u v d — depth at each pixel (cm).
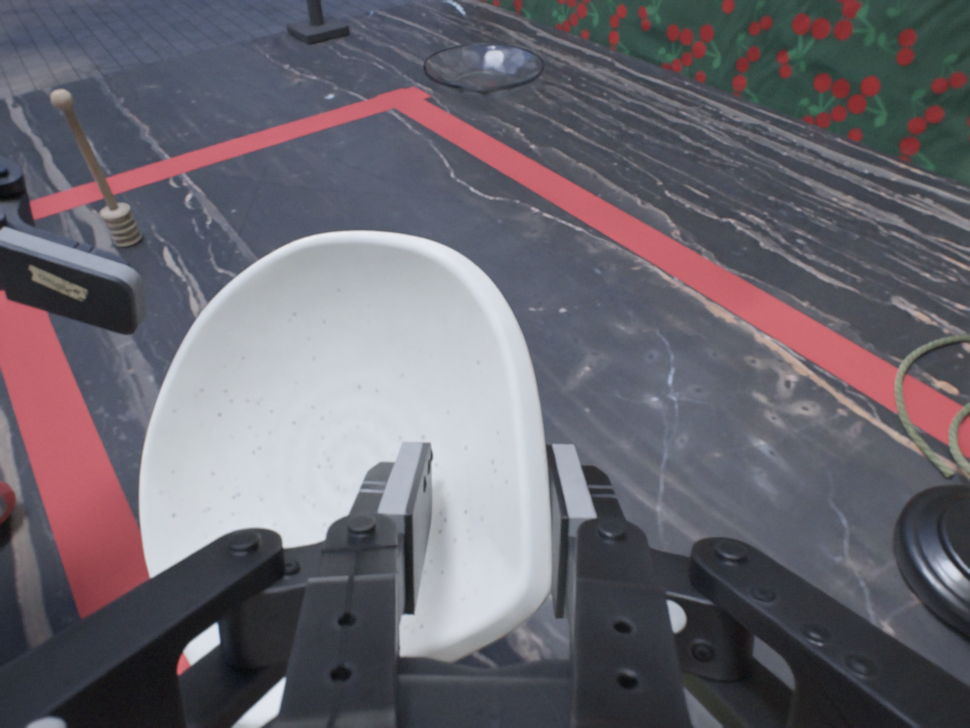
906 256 43.2
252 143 56.6
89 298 17.1
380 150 55.3
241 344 17.4
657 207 48.0
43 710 6.8
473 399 15.1
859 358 36.1
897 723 7.0
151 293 41.1
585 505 11.8
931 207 47.8
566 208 48.0
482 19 81.8
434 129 58.2
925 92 49.9
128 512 29.3
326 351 17.5
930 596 24.9
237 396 17.7
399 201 49.0
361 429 17.0
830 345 36.9
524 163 53.2
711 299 40.0
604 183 50.7
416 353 16.3
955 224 46.1
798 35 55.9
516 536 13.0
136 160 54.7
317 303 17.1
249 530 10.3
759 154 54.1
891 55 50.7
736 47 61.1
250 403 17.8
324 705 6.4
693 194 49.4
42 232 17.3
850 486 29.9
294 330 17.5
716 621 9.7
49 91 66.6
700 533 28.2
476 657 24.5
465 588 13.8
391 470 14.1
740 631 9.7
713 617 9.7
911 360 35.4
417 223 46.7
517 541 12.9
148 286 41.7
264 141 56.8
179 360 16.9
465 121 59.4
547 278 41.8
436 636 13.0
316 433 17.5
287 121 59.9
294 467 17.5
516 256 43.6
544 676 7.7
